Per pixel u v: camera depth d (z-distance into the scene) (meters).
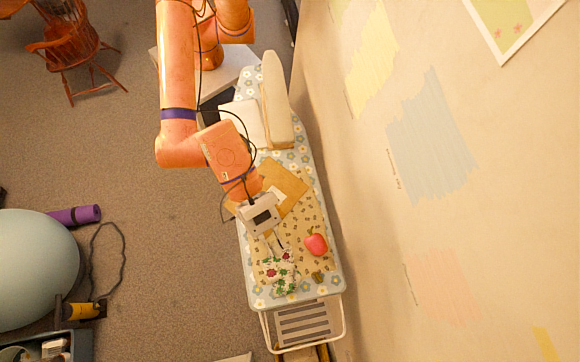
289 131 1.228
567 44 0.326
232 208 1.207
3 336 1.765
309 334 1.087
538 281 0.406
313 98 1.316
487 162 0.456
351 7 0.815
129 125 2.288
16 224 1.492
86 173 2.137
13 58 2.433
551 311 0.395
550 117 0.356
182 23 0.851
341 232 1.239
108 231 2.008
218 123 0.729
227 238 2.040
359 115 0.877
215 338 1.828
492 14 0.406
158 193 2.119
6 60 2.422
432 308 0.669
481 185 0.475
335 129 1.103
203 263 1.974
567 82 0.332
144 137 2.261
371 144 0.833
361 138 0.891
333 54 1.000
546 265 0.391
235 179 0.752
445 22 0.493
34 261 1.459
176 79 0.843
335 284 1.134
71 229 1.998
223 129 0.731
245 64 1.667
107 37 2.563
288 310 1.111
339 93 1.005
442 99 0.528
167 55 0.841
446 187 0.556
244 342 1.830
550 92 0.351
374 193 0.866
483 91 0.442
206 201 2.120
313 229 1.200
